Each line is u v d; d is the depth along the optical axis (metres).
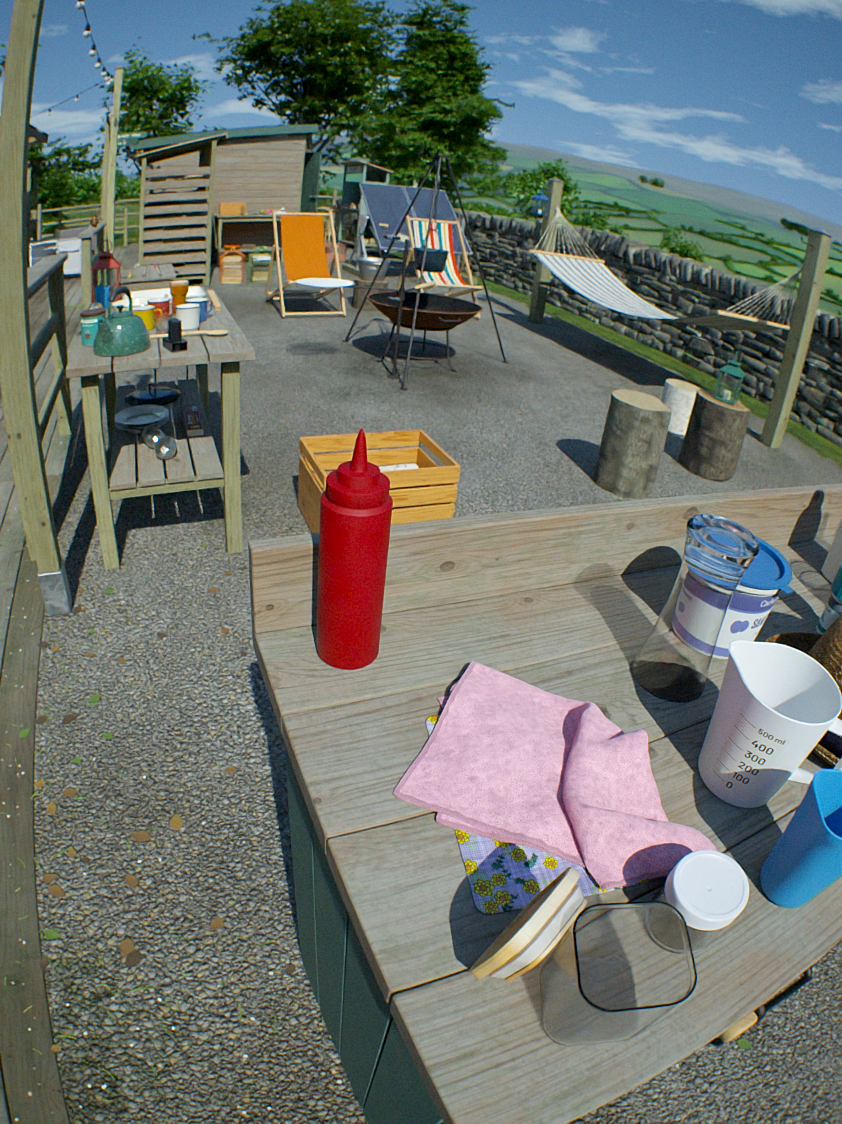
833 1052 0.844
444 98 15.362
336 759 0.476
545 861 0.409
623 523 0.689
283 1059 0.897
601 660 0.602
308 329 5.284
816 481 3.638
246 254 9.513
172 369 4.094
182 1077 0.828
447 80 15.668
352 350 4.760
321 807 0.436
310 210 9.611
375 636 0.554
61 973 0.950
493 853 0.413
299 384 3.942
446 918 0.369
